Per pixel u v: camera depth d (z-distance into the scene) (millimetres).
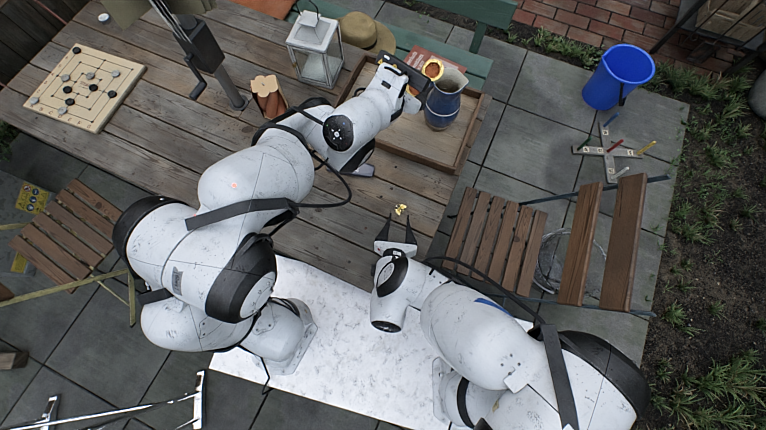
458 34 2223
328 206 528
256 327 674
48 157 1931
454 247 1293
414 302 714
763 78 1979
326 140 644
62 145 1116
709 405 1525
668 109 2032
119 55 1237
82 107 1144
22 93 1191
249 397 1535
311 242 1008
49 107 1144
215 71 1001
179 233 410
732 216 1816
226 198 419
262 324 677
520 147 1949
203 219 415
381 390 985
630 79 1956
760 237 1777
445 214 1817
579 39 2209
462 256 1282
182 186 1067
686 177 1889
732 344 1608
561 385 356
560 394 351
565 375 362
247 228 438
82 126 1120
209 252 405
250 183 429
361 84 1184
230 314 403
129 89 1176
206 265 399
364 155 697
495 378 385
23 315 1650
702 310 1659
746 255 1747
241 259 408
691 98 2061
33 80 1201
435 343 461
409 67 696
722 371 1535
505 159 1924
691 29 1960
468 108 1151
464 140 1057
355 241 1009
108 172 1904
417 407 971
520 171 1900
